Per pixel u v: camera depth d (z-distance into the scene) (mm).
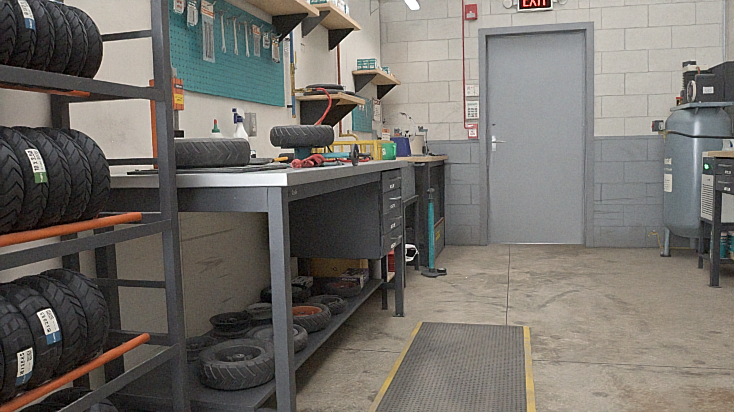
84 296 1348
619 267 4444
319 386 2319
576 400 2118
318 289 3115
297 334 2143
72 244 1199
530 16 5325
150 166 2087
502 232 5713
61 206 1262
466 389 2226
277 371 1636
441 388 2242
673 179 4646
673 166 4639
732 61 4315
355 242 2843
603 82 5224
